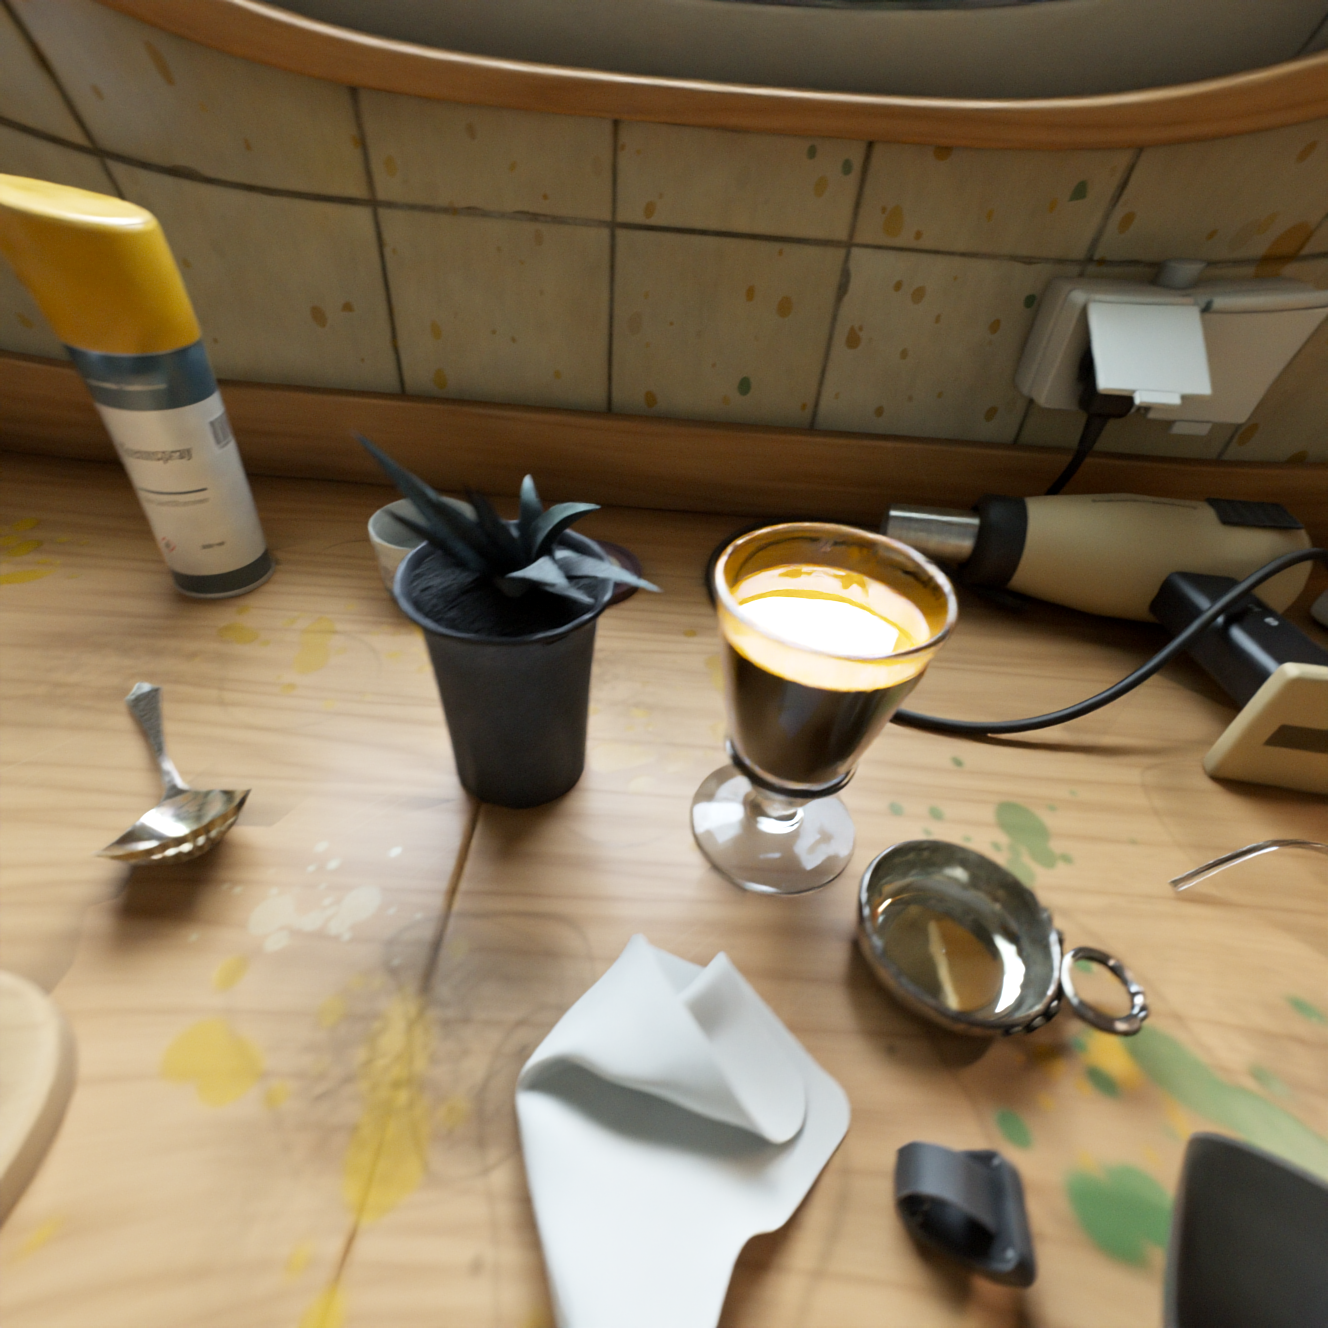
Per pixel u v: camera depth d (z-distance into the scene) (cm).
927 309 51.4
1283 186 47.3
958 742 41.5
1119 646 49.5
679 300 51.6
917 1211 24.1
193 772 36.3
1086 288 46.9
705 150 46.0
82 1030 27.6
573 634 29.7
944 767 40.0
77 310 36.0
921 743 41.3
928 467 56.1
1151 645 49.8
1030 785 39.5
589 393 55.9
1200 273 47.0
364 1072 26.8
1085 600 49.0
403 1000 28.7
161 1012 28.0
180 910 30.9
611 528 56.6
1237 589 42.5
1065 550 47.4
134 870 32.2
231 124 46.5
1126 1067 28.9
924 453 55.4
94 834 33.4
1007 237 48.4
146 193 49.1
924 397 55.2
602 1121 25.4
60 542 50.1
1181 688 46.6
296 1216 23.8
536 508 31.8
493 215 48.8
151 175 48.5
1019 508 48.6
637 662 44.8
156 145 47.6
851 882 34.2
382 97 45.1
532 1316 22.5
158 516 43.0
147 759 36.8
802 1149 25.7
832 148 45.7
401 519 28.6
